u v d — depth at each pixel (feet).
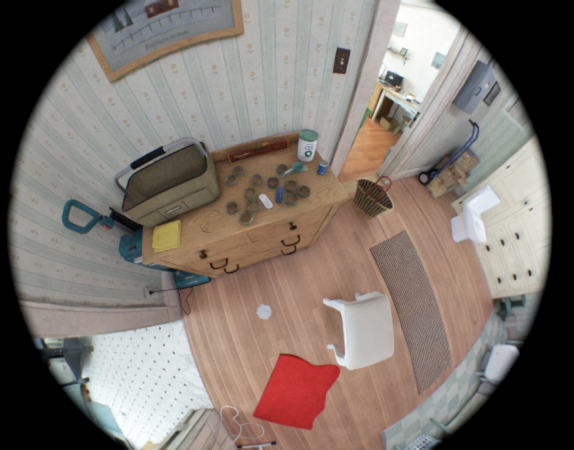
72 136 0.712
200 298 3.677
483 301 2.876
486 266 3.254
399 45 3.847
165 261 1.827
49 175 0.715
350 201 4.930
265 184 1.958
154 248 1.594
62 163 0.808
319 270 4.009
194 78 1.089
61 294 0.722
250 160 2.161
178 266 2.144
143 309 2.209
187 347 3.046
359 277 3.882
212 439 1.373
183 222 1.743
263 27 0.796
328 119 2.188
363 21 0.726
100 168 1.311
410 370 2.486
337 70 1.388
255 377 2.799
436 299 3.350
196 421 1.639
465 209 3.653
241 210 1.799
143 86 0.882
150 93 0.991
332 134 2.526
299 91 1.633
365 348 1.889
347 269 3.993
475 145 3.334
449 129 2.941
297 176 2.012
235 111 1.660
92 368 1.912
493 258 2.909
